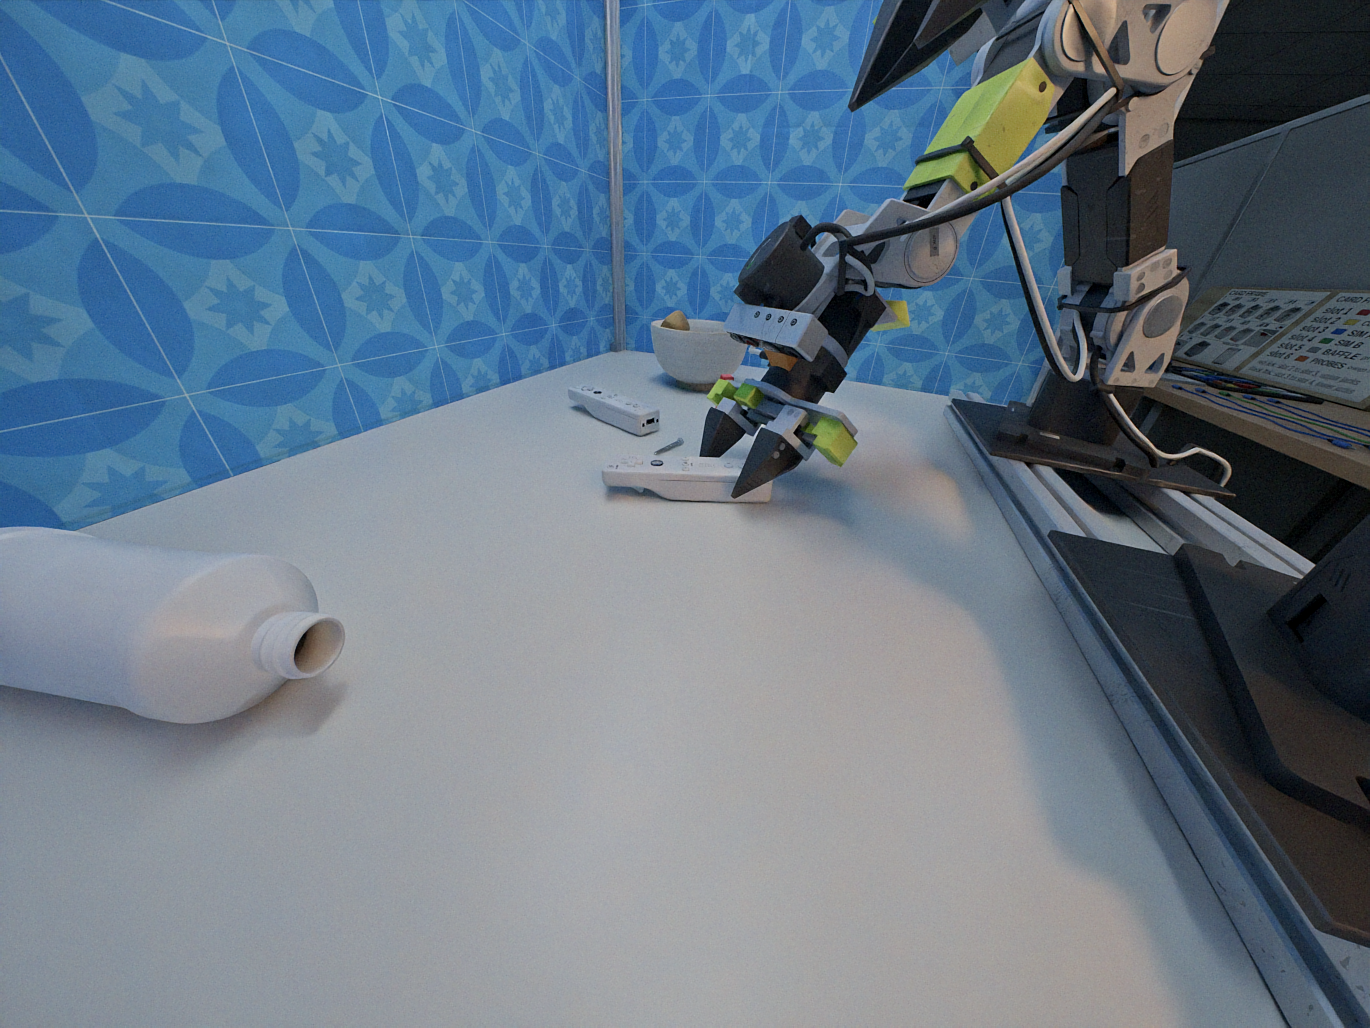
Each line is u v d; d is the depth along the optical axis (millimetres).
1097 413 388
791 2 571
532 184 589
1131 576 221
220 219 302
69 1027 94
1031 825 152
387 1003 105
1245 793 122
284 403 371
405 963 111
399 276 444
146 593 139
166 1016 98
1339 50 2239
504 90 507
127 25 239
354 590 239
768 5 581
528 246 612
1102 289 357
